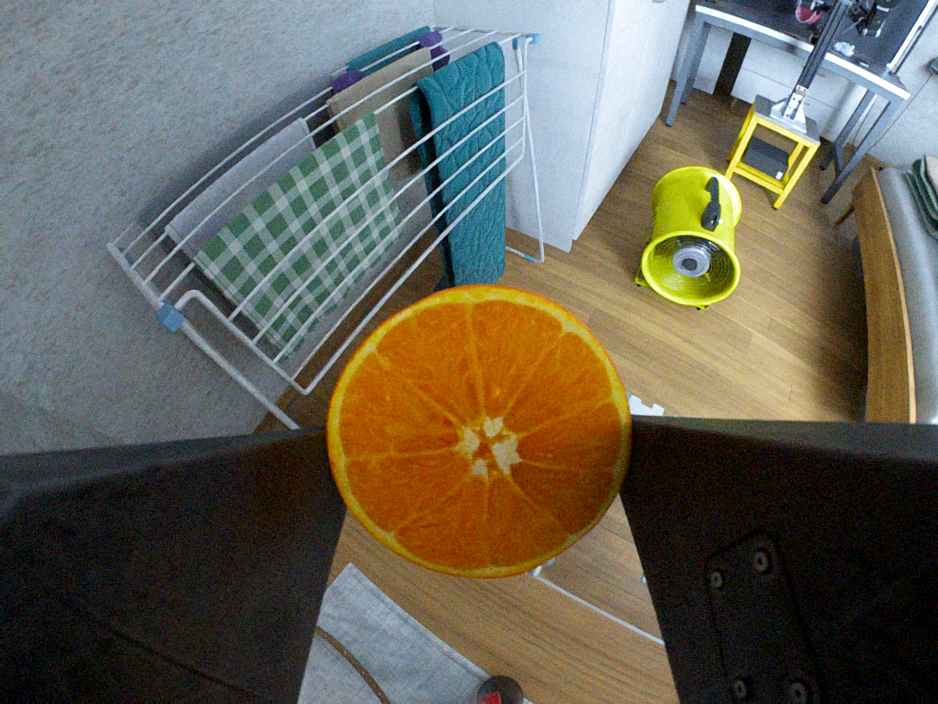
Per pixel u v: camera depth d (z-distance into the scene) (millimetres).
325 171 500
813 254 1461
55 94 324
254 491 52
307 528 69
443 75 577
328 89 599
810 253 1465
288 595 57
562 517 83
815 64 1031
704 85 2270
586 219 1425
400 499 83
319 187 507
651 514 70
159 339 725
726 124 2059
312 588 66
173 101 502
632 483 82
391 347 82
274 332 568
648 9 849
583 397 83
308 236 502
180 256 564
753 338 1268
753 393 1165
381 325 82
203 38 476
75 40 306
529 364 83
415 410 83
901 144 1654
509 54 914
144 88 443
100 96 386
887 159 1806
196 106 547
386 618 291
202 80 526
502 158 910
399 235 740
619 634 271
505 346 83
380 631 286
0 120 274
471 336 83
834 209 1629
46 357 484
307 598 63
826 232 1536
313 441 77
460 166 766
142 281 390
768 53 1673
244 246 445
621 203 1647
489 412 83
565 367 83
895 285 904
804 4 934
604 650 265
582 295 1406
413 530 84
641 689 243
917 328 775
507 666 266
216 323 866
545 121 1059
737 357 1237
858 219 1277
